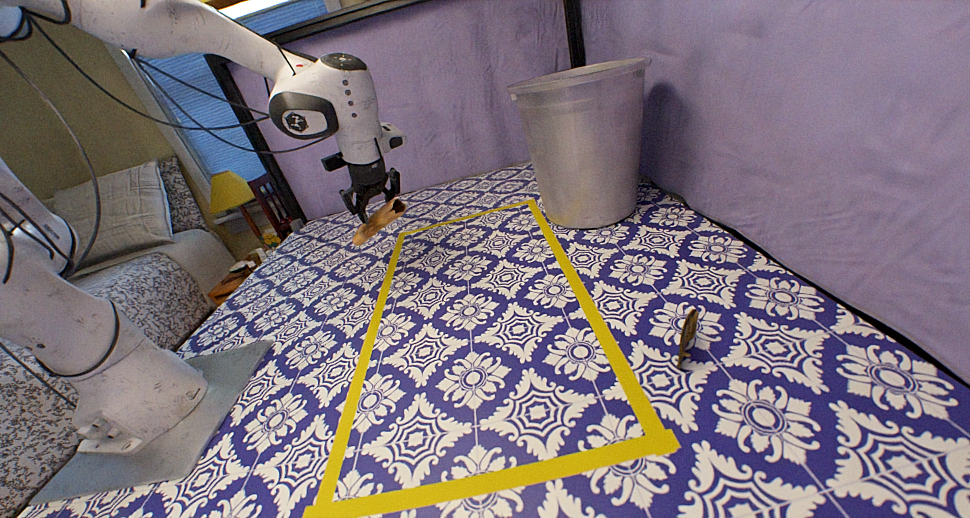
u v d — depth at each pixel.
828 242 0.453
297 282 0.926
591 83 0.599
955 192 0.304
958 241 0.312
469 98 1.263
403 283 0.783
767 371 0.394
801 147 0.461
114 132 1.554
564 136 0.670
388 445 0.431
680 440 0.354
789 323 0.444
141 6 0.377
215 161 1.715
